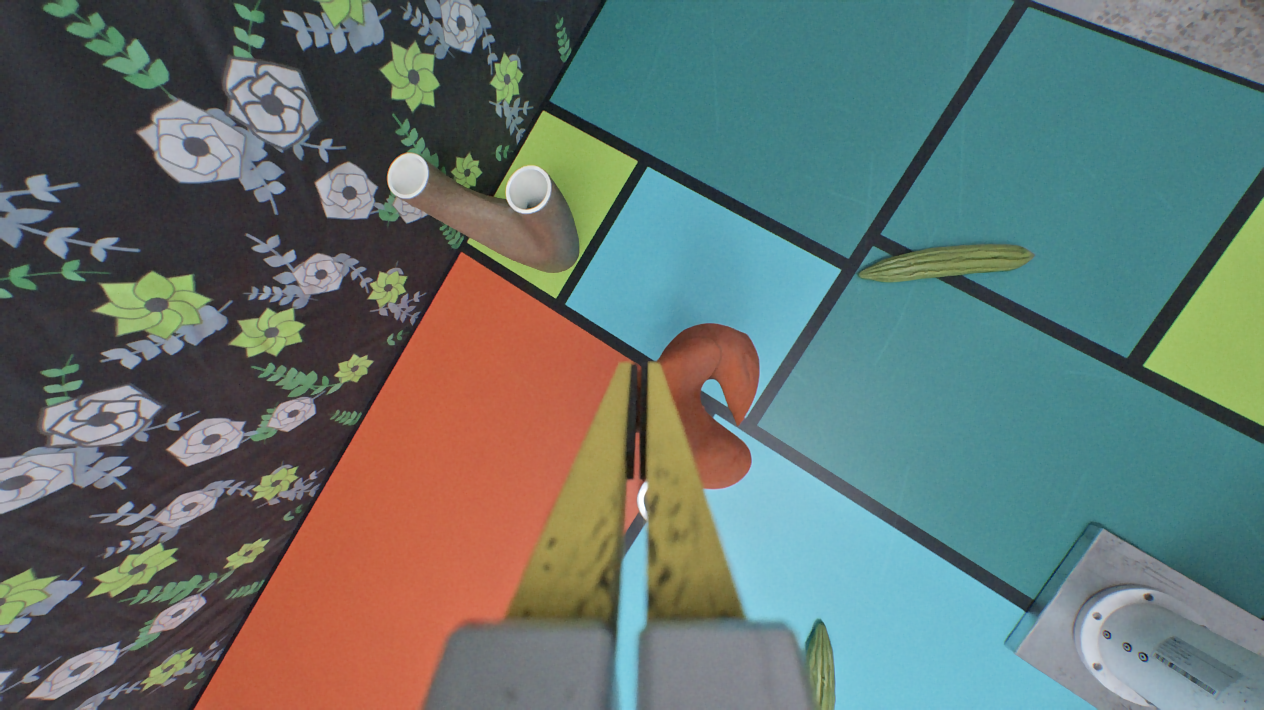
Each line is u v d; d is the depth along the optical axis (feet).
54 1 0.789
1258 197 1.470
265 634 2.132
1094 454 1.522
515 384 1.946
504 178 2.004
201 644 2.015
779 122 1.780
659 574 0.181
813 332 1.716
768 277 1.759
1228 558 1.440
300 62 1.139
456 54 1.500
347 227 1.501
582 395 1.884
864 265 1.692
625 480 0.284
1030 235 1.590
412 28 1.331
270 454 1.752
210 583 1.857
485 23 1.530
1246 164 1.481
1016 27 1.632
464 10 1.440
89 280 1.024
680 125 1.858
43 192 0.895
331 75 1.215
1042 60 1.610
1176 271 1.503
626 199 1.888
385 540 2.032
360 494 2.069
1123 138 1.551
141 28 0.888
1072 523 1.525
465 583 1.946
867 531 1.646
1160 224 1.518
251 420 1.593
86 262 1.003
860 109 1.723
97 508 1.311
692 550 0.191
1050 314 1.567
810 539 1.683
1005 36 1.637
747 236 1.783
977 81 1.648
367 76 1.295
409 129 1.501
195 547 1.690
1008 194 1.610
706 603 0.170
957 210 1.640
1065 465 1.537
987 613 1.560
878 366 1.666
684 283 1.823
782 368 1.732
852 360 1.684
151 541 1.519
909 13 1.705
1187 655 1.194
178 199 1.080
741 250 1.784
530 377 1.934
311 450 1.935
